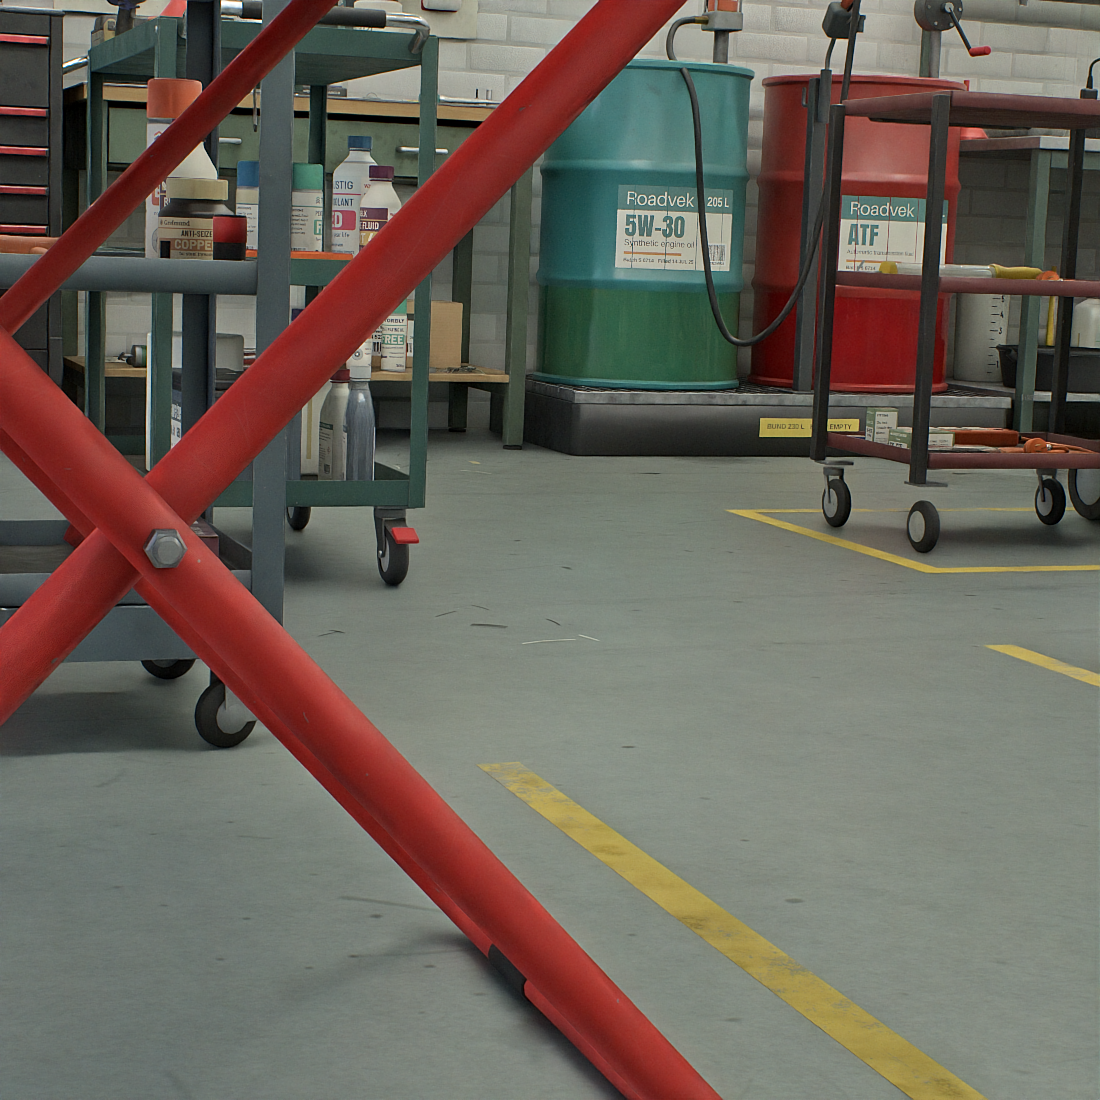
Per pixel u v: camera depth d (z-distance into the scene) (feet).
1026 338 20.347
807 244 19.554
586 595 11.577
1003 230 22.914
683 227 19.352
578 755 7.982
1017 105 13.387
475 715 8.581
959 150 21.354
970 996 5.552
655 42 21.302
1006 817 7.335
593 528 14.275
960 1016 5.403
